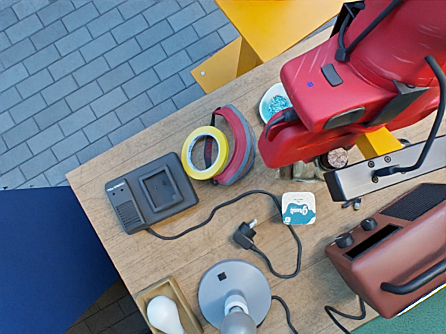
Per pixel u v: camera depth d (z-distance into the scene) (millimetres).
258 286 578
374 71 202
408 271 462
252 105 615
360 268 464
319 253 603
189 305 599
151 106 1526
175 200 553
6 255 779
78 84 1535
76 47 1541
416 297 461
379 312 469
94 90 1532
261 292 578
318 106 218
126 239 607
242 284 574
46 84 1535
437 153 268
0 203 856
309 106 220
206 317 580
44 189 1097
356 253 490
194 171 577
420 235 464
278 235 605
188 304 597
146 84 1531
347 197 254
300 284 601
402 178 261
